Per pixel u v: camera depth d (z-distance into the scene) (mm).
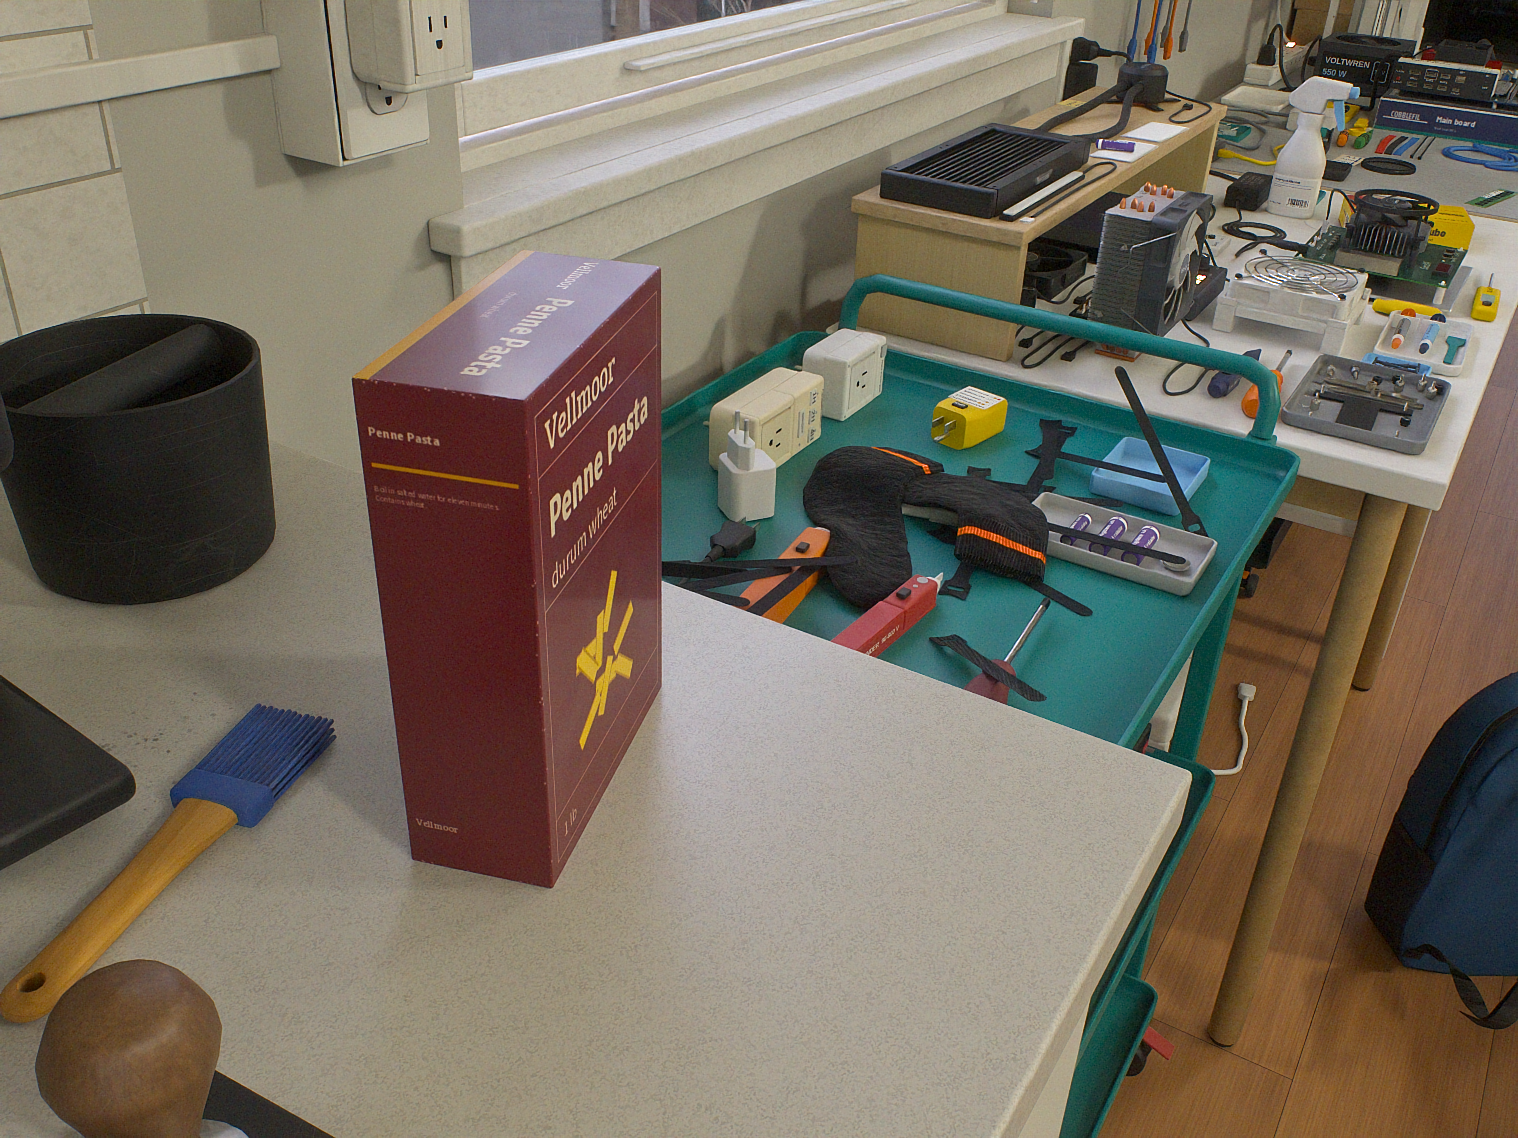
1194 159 1832
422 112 864
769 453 1100
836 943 472
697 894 489
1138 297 1290
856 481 1059
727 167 1274
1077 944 476
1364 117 2432
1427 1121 1505
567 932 471
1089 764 563
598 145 1175
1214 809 1947
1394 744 2099
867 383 1227
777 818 526
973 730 580
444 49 802
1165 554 981
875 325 1405
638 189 1124
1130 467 1149
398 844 505
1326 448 1204
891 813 532
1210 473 1150
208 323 676
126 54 739
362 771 540
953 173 1354
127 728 557
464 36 813
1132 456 1167
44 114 712
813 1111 412
